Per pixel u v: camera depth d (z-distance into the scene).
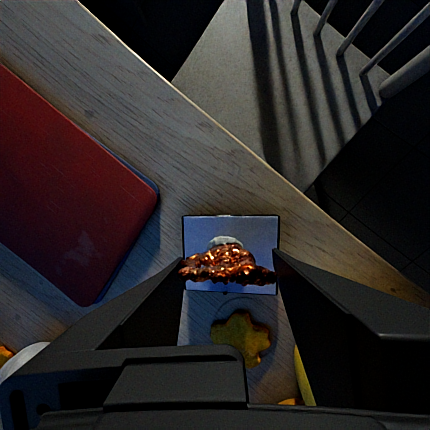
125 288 0.183
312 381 0.078
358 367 0.051
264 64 0.394
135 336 0.064
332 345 0.059
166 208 0.167
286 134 0.404
